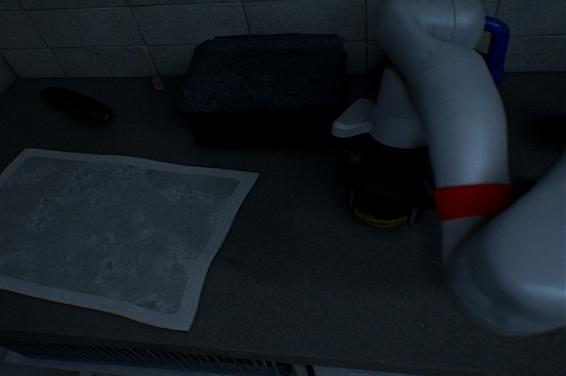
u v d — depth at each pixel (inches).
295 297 26.43
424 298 25.53
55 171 35.59
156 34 40.13
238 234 29.89
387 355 23.66
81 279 28.60
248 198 31.88
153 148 36.49
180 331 25.79
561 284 12.82
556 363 22.51
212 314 26.28
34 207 33.26
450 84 18.23
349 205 30.51
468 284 14.60
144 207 32.06
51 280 28.79
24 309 27.84
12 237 31.50
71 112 39.29
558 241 13.46
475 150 17.52
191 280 27.70
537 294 12.78
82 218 32.02
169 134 37.43
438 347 23.65
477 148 17.52
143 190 33.20
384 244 28.18
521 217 14.12
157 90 41.78
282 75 31.73
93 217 31.94
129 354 37.23
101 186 34.00
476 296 14.44
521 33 35.78
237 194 31.96
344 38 38.10
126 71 43.88
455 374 23.30
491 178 17.54
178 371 40.42
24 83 45.00
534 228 13.77
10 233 31.76
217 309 26.45
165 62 42.41
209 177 33.28
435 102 18.28
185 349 25.65
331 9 36.23
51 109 41.57
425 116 18.63
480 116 17.57
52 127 39.75
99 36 41.07
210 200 31.92
